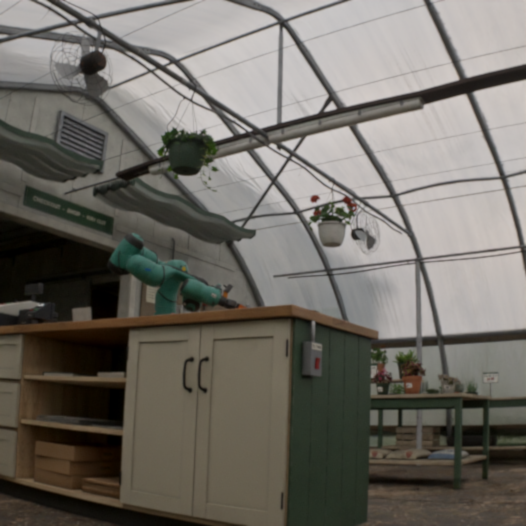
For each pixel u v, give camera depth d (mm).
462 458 4584
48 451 2861
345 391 2464
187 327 2459
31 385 3097
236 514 2134
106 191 6160
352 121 4296
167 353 2500
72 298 8091
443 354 7513
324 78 5620
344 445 2412
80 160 5400
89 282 7981
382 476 5312
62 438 3210
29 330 3015
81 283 8049
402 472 5708
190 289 2930
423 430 6950
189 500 2264
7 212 5502
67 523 2441
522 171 5882
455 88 3883
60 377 2889
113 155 6722
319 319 2314
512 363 7107
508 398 6295
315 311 2300
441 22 4805
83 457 2807
